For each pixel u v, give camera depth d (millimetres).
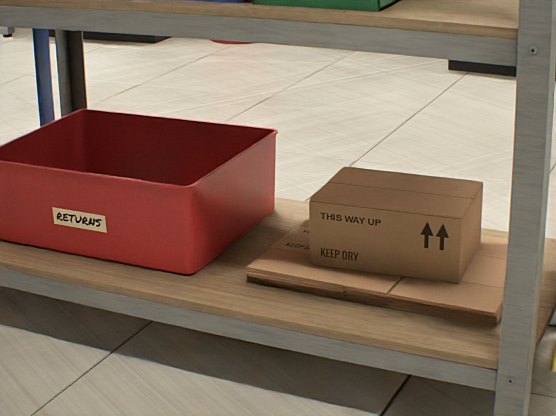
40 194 1472
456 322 1266
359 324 1269
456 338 1227
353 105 2658
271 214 1622
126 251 1440
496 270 1347
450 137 2386
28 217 1498
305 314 1299
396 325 1264
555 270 1398
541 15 1018
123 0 1242
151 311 1375
